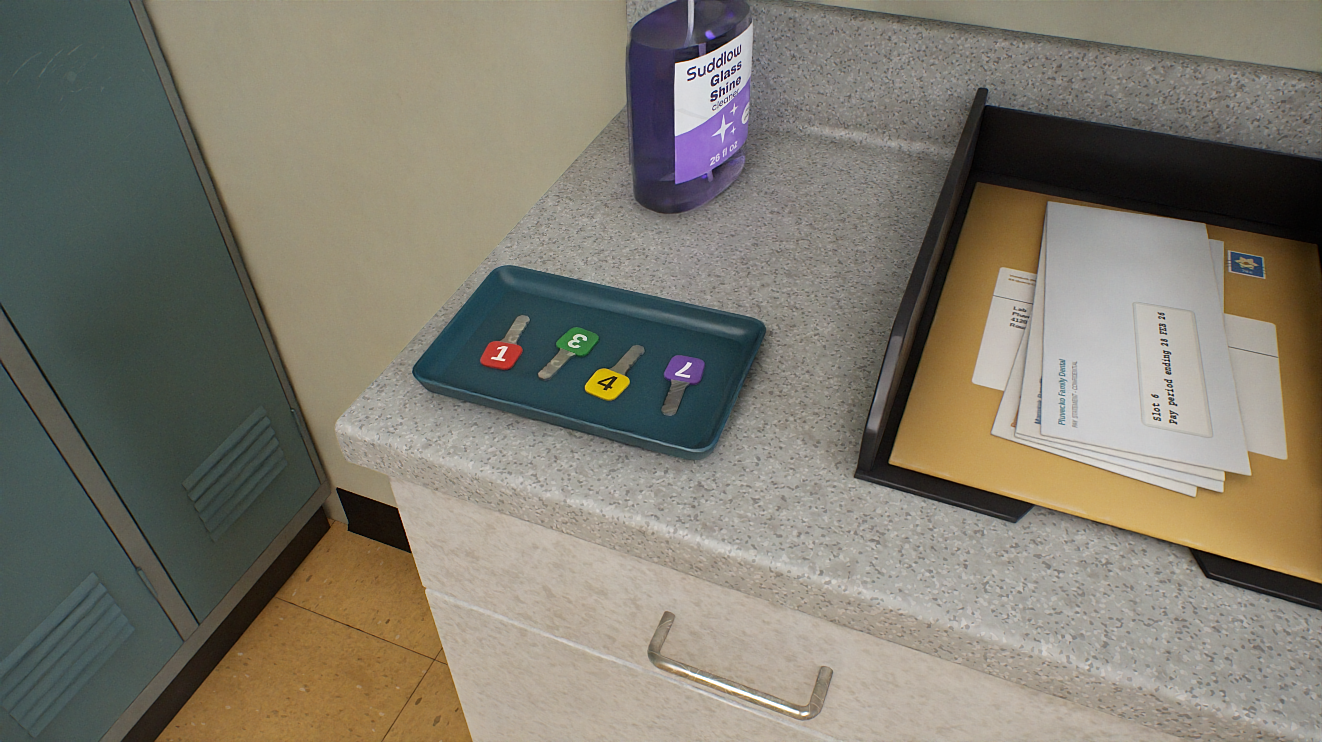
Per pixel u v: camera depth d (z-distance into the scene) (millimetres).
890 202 716
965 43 701
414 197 1061
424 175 1033
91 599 1146
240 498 1348
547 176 967
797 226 695
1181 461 504
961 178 645
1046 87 698
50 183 968
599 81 870
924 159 760
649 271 659
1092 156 696
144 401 1150
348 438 557
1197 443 512
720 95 663
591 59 859
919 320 595
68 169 982
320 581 1555
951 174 612
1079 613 452
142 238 1089
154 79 1051
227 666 1445
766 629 560
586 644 660
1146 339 575
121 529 1167
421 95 963
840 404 560
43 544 1067
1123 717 445
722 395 561
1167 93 669
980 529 491
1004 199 703
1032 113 694
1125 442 514
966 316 606
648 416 550
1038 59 688
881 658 534
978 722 537
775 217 704
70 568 1110
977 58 704
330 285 1225
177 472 1230
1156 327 583
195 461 1255
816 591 475
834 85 761
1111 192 708
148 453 1177
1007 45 691
